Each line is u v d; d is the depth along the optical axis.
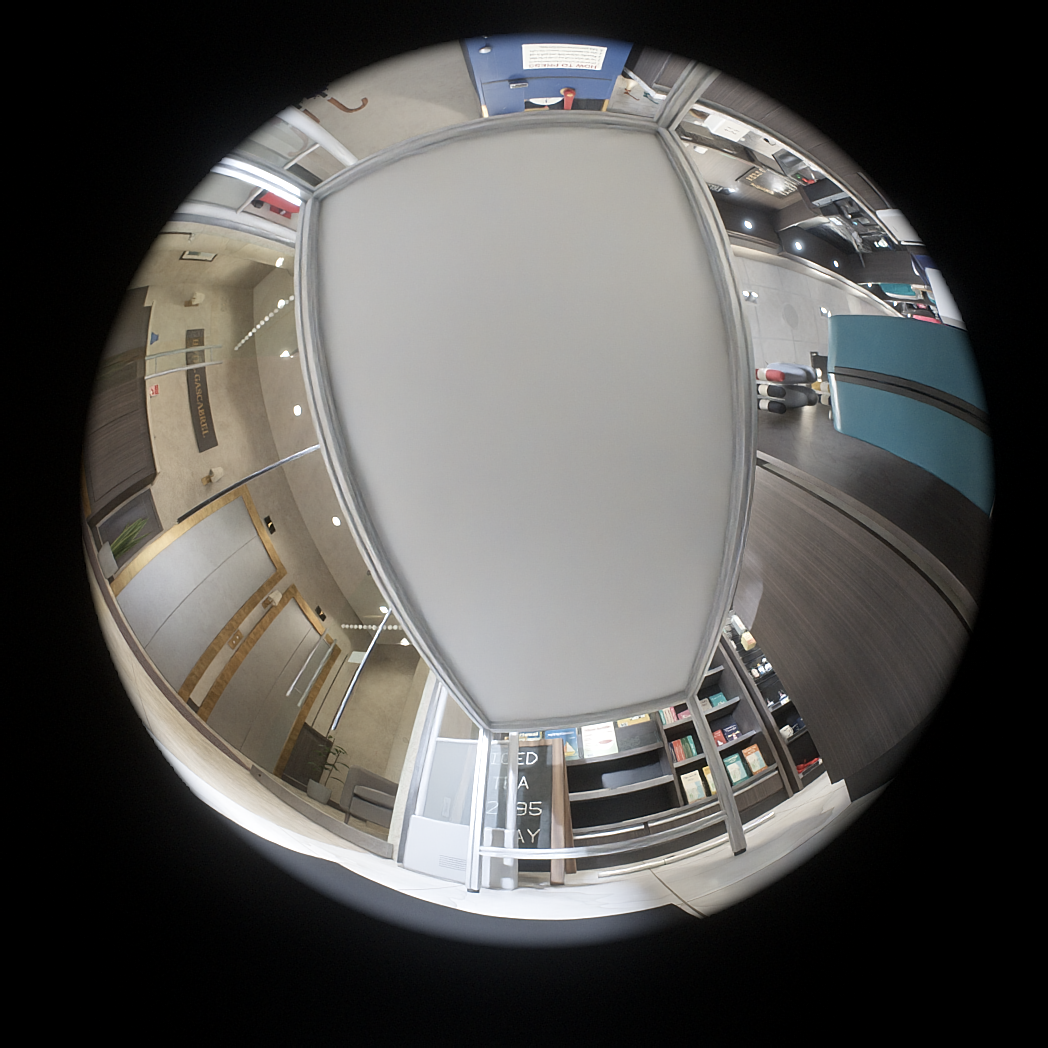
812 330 2.002
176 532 1.039
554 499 0.513
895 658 0.119
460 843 0.405
